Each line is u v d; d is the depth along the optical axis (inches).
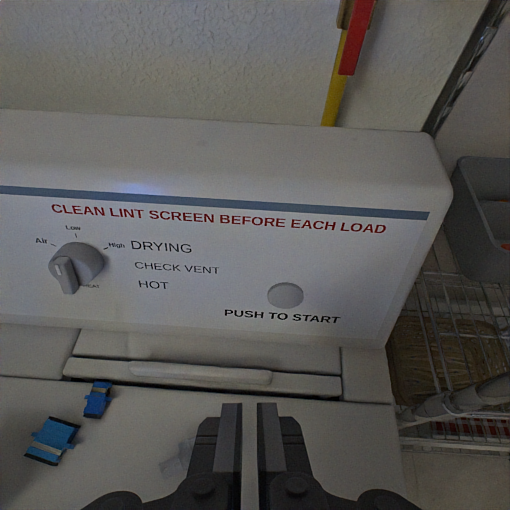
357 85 14.88
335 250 10.63
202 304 12.40
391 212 9.72
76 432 11.38
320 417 11.89
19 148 10.00
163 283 11.87
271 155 10.08
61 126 10.70
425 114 15.84
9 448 11.09
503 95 18.79
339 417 11.90
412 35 13.06
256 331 13.17
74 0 12.79
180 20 13.15
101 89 15.83
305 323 12.71
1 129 10.53
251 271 11.33
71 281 10.44
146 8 12.87
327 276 11.28
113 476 10.71
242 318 12.73
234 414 4.49
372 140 10.64
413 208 9.63
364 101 15.49
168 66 14.71
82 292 12.36
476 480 40.54
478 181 21.13
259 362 13.00
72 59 14.71
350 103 15.62
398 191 9.43
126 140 10.35
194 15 12.97
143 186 9.67
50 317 13.34
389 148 10.42
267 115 16.43
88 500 10.32
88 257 10.63
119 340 13.38
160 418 11.75
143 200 9.92
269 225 10.21
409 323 28.61
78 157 9.82
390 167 9.88
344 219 9.94
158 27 13.41
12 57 14.80
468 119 20.17
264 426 4.22
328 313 12.33
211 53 14.13
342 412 12.00
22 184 9.84
